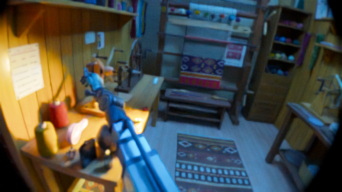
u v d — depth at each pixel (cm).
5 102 58.6
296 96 206.2
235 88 242.6
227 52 235.0
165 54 267.8
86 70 65.7
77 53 108.6
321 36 160.5
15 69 62.7
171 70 275.9
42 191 82.2
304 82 193.6
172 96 214.0
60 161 67.1
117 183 63.3
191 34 234.6
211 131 219.1
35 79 75.5
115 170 68.3
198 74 240.0
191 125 227.5
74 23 99.6
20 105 67.6
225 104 209.7
